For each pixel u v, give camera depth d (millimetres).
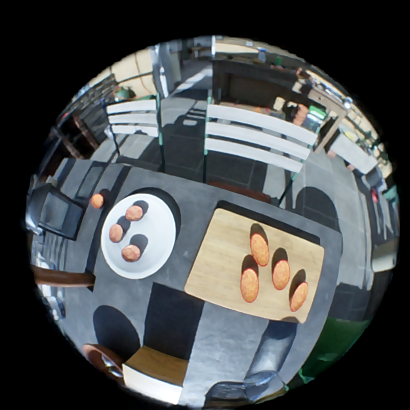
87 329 228
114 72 988
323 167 1326
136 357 176
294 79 659
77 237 317
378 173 986
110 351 187
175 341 246
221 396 174
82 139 1213
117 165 393
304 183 1245
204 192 355
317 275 270
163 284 288
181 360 222
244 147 486
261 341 244
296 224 329
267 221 332
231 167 1282
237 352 237
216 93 1145
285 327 252
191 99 1748
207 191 356
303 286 251
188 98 1762
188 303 276
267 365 217
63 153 1092
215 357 233
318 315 254
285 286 251
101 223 331
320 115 1044
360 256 993
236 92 1449
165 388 118
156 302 275
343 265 981
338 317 815
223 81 1318
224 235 302
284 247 293
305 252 288
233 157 1321
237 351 238
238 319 264
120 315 259
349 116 879
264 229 305
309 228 326
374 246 951
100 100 1274
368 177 1262
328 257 301
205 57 3174
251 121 397
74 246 308
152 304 273
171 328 257
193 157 1321
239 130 436
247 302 244
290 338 240
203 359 231
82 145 1366
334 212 1149
